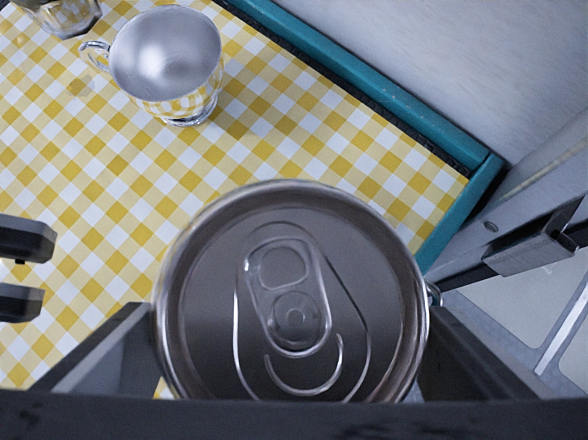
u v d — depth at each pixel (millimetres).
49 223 337
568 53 221
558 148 233
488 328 1257
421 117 336
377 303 92
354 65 348
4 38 383
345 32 342
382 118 352
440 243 310
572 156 210
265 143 349
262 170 343
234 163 346
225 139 351
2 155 353
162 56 343
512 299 1274
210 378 87
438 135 337
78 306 320
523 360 1231
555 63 232
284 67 366
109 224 336
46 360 311
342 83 362
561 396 1201
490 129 316
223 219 91
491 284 1287
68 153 352
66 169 348
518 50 243
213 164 346
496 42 249
